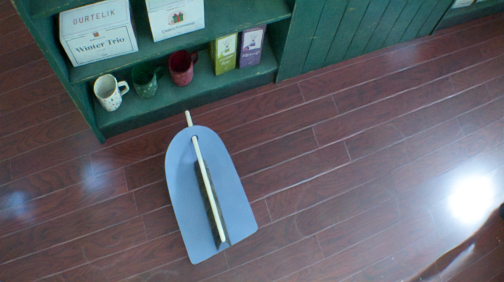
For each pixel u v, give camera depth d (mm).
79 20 912
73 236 1222
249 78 1345
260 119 1406
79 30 903
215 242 1240
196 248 1239
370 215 1326
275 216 1300
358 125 1431
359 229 1308
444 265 1287
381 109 1461
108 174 1298
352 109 1450
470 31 1633
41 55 1420
